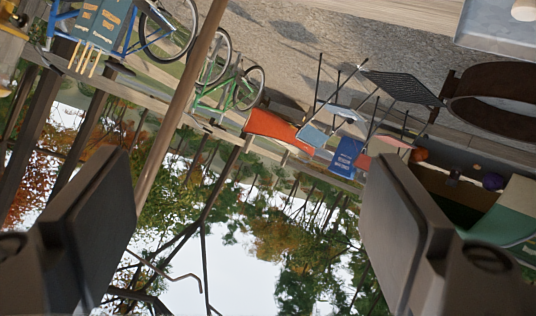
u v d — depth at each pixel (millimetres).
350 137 7818
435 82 2827
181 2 3492
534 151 3499
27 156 6525
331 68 3576
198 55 1453
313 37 2960
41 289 63
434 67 2564
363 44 2682
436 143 4274
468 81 2271
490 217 4040
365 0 573
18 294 62
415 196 89
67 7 2433
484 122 2705
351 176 7864
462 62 2316
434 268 78
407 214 87
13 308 59
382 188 103
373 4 575
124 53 2909
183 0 3408
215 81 4057
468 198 5750
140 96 4202
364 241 118
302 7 2495
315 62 3600
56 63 3201
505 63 2078
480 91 2146
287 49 3562
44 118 6553
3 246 73
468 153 4107
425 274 81
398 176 98
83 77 3480
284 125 5896
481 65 2213
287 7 2597
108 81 3744
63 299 79
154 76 4277
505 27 487
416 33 2195
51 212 78
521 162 3607
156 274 11691
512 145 3601
